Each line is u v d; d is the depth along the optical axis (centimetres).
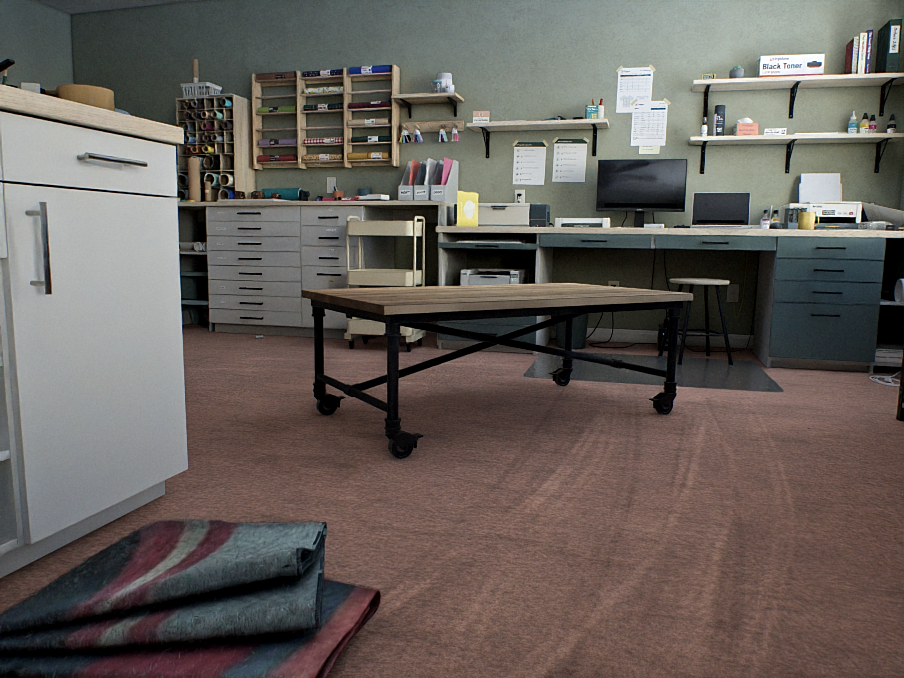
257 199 464.8
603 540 154.9
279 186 525.9
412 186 462.8
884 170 415.2
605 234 390.6
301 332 476.3
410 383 324.0
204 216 542.2
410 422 254.2
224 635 101.3
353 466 203.8
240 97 505.5
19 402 127.5
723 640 115.7
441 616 122.5
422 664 108.4
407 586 133.1
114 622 104.4
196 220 542.6
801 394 310.2
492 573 138.8
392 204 438.3
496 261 487.7
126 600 105.1
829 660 110.0
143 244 157.1
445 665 108.2
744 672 106.9
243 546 127.6
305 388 310.0
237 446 221.7
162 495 178.2
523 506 174.5
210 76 530.0
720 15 428.8
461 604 126.7
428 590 131.7
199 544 128.9
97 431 146.4
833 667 108.1
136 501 168.9
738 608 126.0
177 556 123.7
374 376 339.6
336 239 454.1
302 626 102.0
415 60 485.1
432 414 266.4
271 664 96.3
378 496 180.1
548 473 199.8
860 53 391.8
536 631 118.1
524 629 118.6
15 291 125.5
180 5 529.4
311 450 218.7
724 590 132.7
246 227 471.1
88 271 141.9
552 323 276.5
